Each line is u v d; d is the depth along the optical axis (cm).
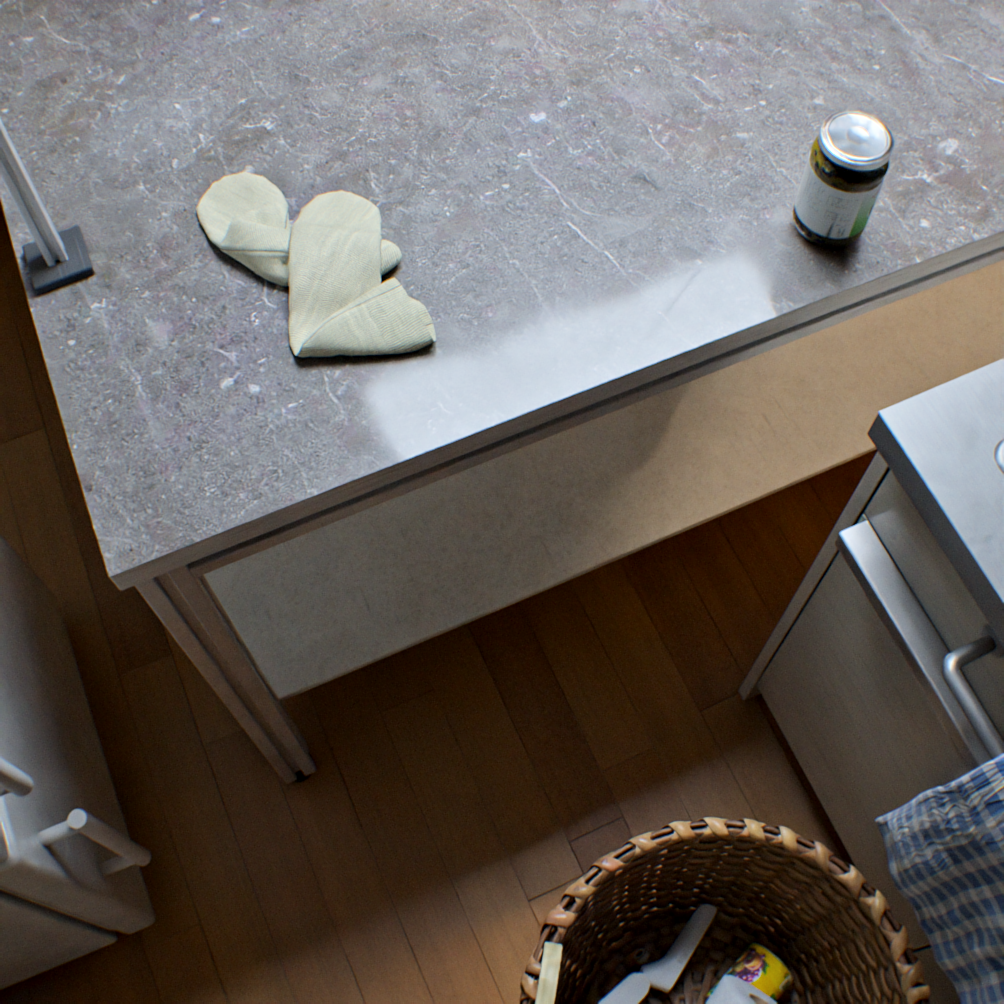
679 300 107.4
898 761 130.6
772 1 126.0
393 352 103.6
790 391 173.3
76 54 122.2
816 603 136.5
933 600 109.5
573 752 173.1
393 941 160.9
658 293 107.7
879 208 112.6
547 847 166.9
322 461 99.7
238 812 168.7
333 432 101.0
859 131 100.6
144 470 99.3
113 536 96.5
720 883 156.2
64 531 188.7
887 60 122.1
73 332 105.7
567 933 142.0
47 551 187.0
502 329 105.8
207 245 110.1
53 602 174.0
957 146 116.6
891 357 176.2
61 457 194.8
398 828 168.0
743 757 172.8
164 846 166.4
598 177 114.0
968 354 176.6
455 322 106.1
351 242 105.2
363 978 158.6
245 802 169.4
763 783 171.0
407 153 115.3
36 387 201.0
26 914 127.5
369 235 106.0
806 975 155.5
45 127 117.3
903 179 114.4
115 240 110.4
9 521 189.4
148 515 97.4
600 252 109.8
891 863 123.1
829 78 120.7
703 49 122.3
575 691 177.3
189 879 164.3
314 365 104.0
